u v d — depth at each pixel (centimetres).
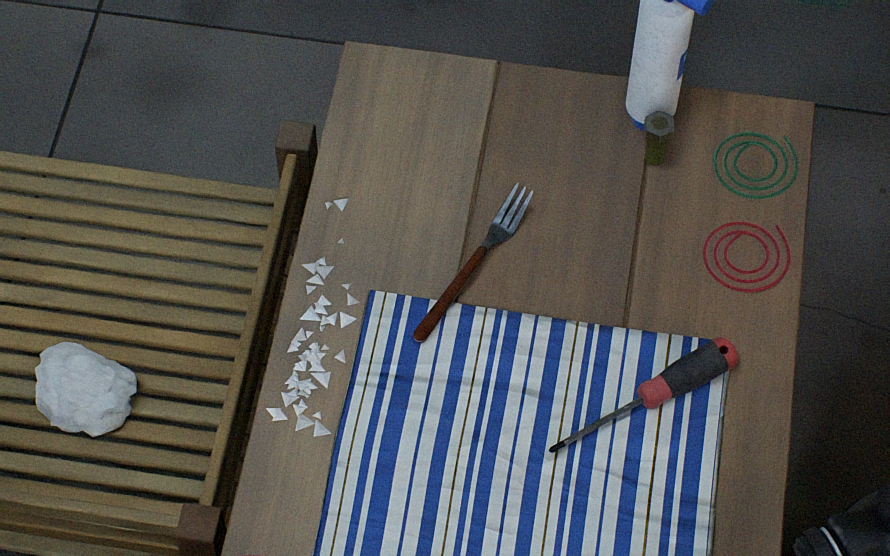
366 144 188.5
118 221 219.3
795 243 182.5
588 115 190.3
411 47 285.4
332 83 281.9
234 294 214.2
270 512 167.8
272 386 174.3
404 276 180.5
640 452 170.6
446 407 172.9
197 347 210.7
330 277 180.4
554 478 169.3
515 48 285.3
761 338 177.0
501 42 285.9
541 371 174.9
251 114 278.9
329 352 176.2
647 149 185.4
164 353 210.3
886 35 286.7
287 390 174.1
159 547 190.8
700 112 190.5
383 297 179.1
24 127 277.7
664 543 165.6
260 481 169.3
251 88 281.4
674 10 173.0
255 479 169.4
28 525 191.8
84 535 191.4
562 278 180.4
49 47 285.3
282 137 208.4
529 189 185.7
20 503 186.7
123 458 203.6
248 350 195.4
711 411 172.9
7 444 204.8
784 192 185.5
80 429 204.3
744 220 183.8
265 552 165.8
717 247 181.8
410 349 176.1
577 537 166.1
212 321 212.4
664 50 176.3
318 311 178.3
